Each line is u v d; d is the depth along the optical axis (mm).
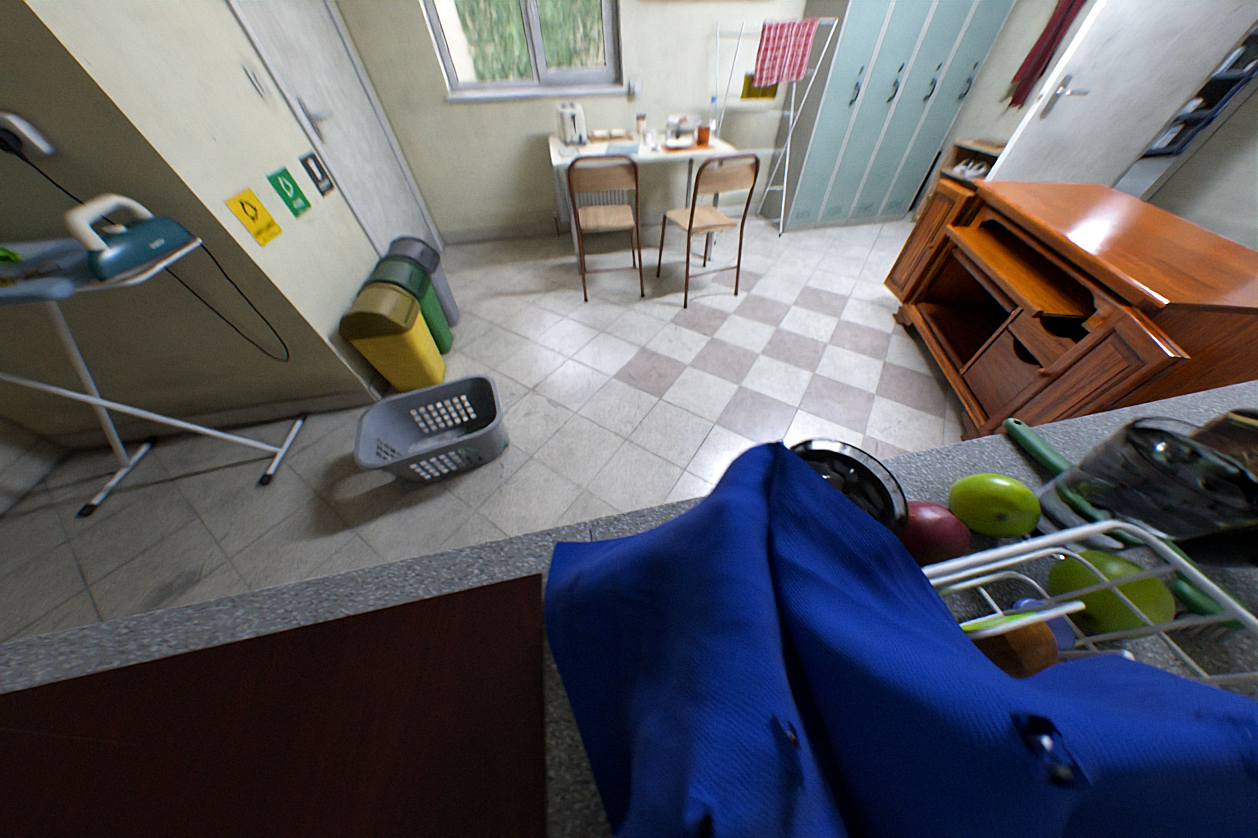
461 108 2415
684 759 147
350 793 250
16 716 281
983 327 1855
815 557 213
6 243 1009
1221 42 1733
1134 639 279
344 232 1710
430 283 1837
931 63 2381
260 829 239
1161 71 1792
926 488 408
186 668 300
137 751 266
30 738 272
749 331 2113
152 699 287
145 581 1194
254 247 1210
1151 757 126
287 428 1647
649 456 1511
